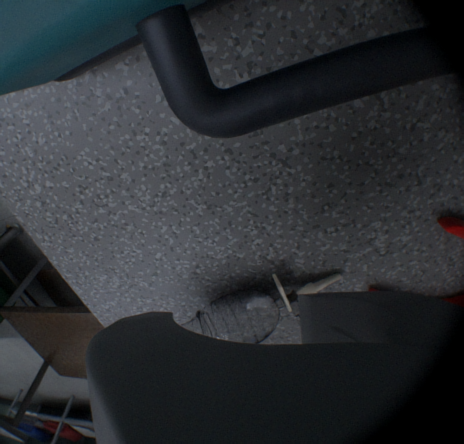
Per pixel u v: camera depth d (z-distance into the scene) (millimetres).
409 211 140
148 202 164
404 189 134
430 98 109
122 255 191
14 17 54
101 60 112
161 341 57
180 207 162
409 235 147
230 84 123
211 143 139
